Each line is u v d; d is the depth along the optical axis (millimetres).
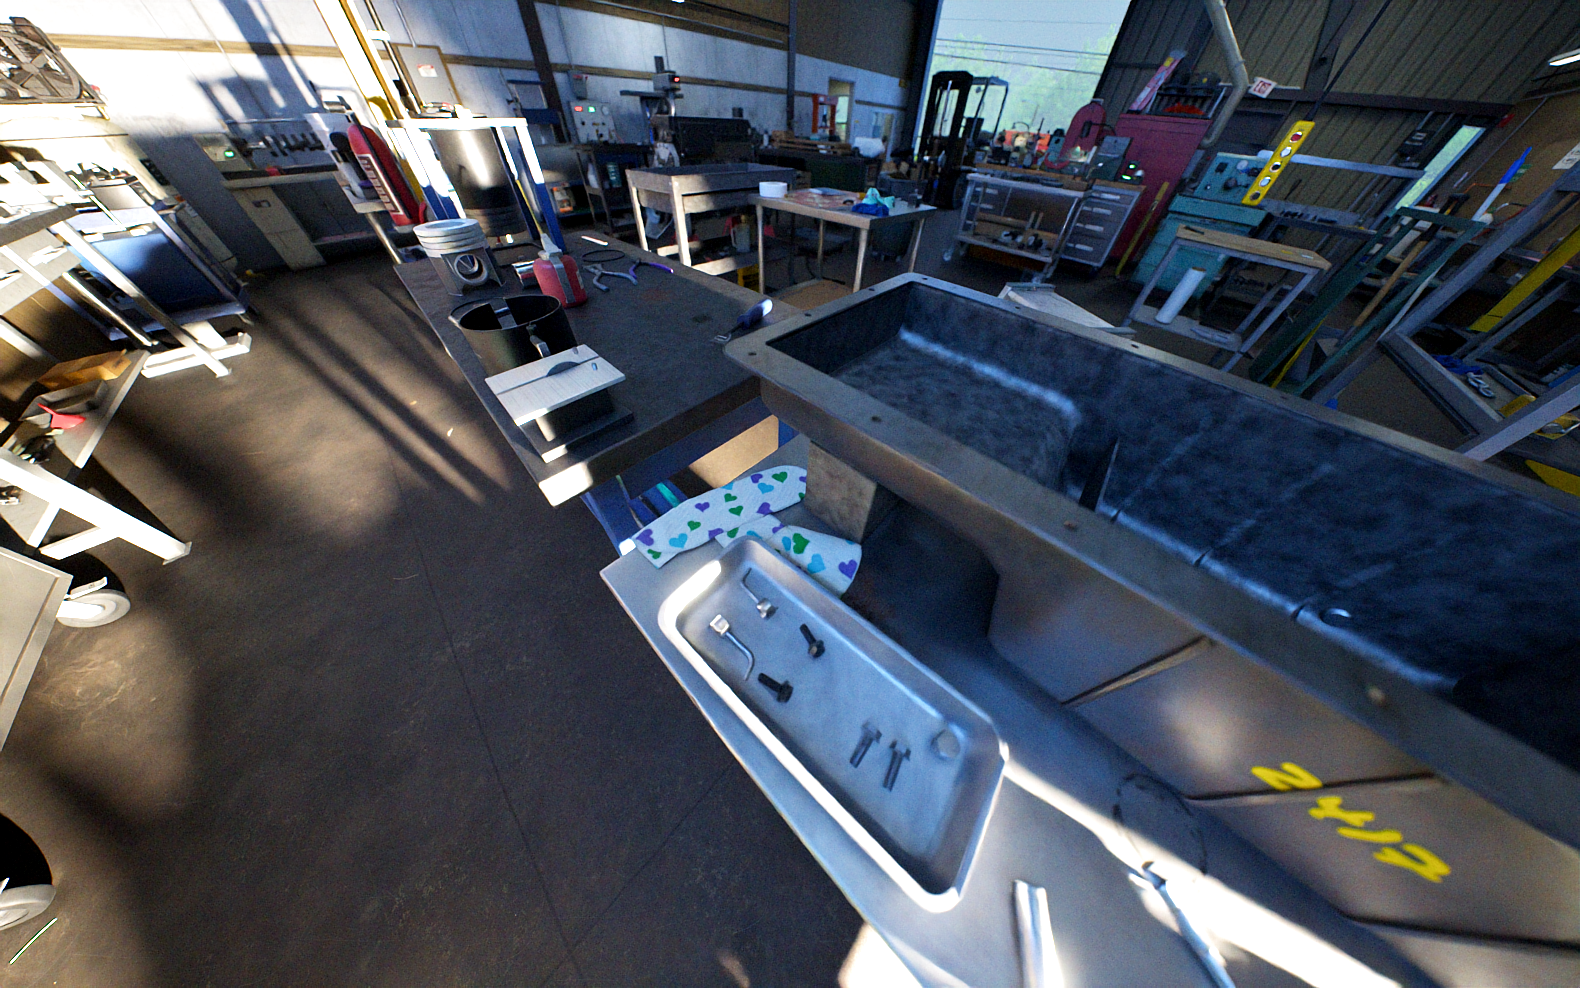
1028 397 457
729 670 320
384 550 1265
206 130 2964
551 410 388
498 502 1451
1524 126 4024
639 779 860
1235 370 2677
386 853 731
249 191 3055
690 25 5330
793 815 253
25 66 1938
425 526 1349
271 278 3353
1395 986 193
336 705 918
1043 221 4283
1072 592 238
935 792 263
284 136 3106
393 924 661
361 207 1669
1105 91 7167
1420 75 4798
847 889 227
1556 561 239
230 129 2997
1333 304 2080
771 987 641
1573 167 1122
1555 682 248
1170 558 185
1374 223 3046
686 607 348
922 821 251
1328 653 150
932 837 244
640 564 394
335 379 2061
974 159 7373
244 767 808
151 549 1135
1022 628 286
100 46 2440
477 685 981
